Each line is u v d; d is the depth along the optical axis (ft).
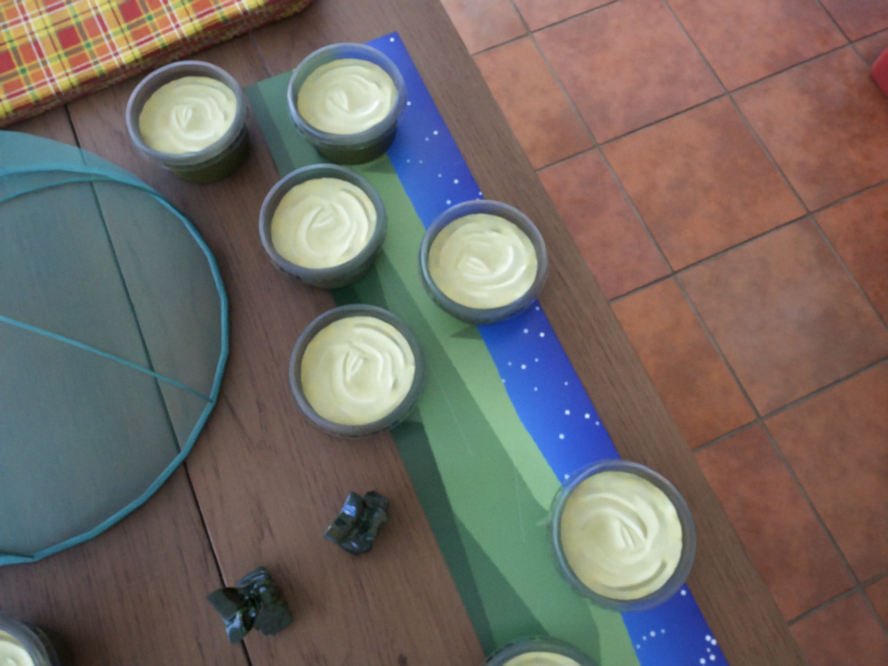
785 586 3.880
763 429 4.153
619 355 1.744
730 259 4.492
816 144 4.753
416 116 1.957
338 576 1.585
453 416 1.694
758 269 4.470
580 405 1.701
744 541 3.955
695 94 4.878
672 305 4.395
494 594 1.569
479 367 1.732
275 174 1.905
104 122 1.958
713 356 4.292
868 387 4.230
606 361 1.739
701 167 4.700
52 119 1.961
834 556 3.928
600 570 1.462
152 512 1.629
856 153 4.731
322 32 2.050
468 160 1.916
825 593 3.868
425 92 1.981
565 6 5.117
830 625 3.818
